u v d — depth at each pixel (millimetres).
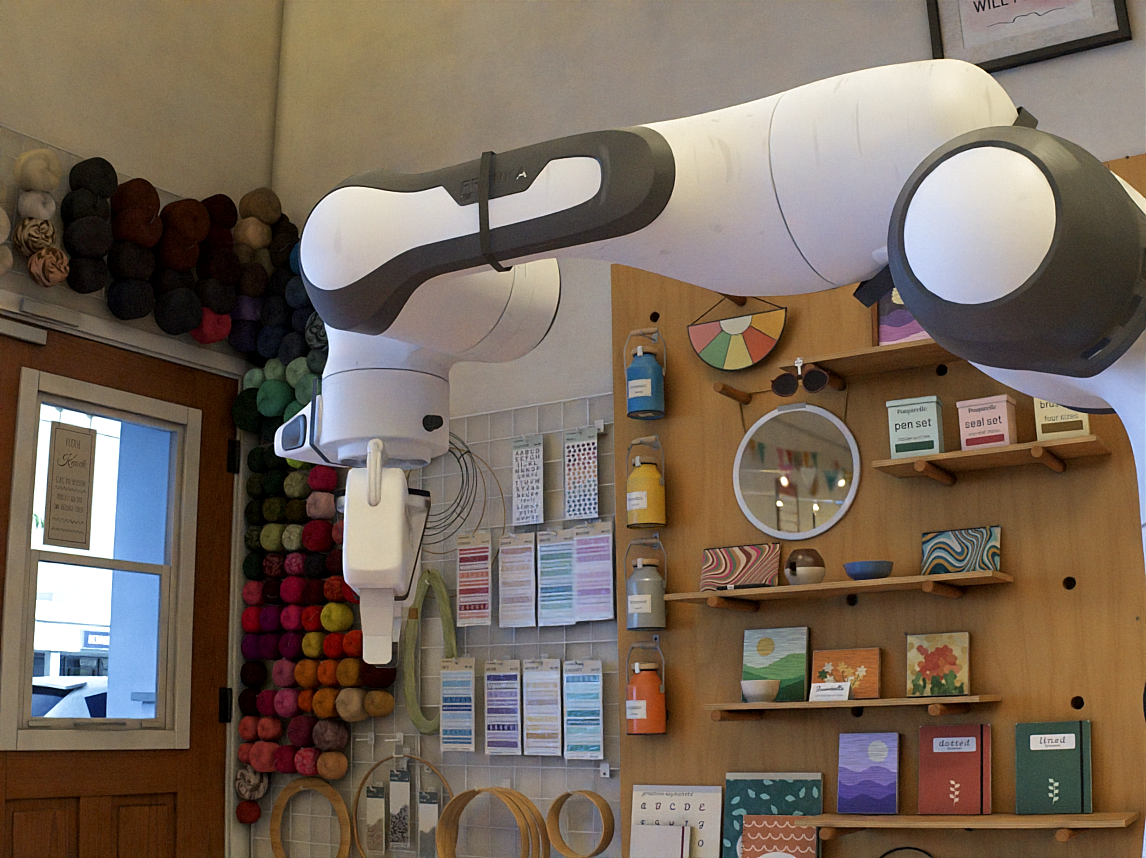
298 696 3535
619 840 3000
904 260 543
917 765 2608
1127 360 525
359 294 751
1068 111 2751
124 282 3411
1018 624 2555
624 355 3109
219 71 3948
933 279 529
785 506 2873
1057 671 2495
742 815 2764
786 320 2966
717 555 2922
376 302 750
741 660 2866
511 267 738
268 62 4144
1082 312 504
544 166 696
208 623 3630
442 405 880
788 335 2957
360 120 3925
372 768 3383
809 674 2774
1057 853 2422
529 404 3379
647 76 3377
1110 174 522
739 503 2933
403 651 3393
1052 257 500
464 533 3413
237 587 3726
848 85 644
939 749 2569
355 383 856
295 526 3633
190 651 3544
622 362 3183
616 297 3229
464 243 715
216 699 3612
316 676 3494
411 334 794
